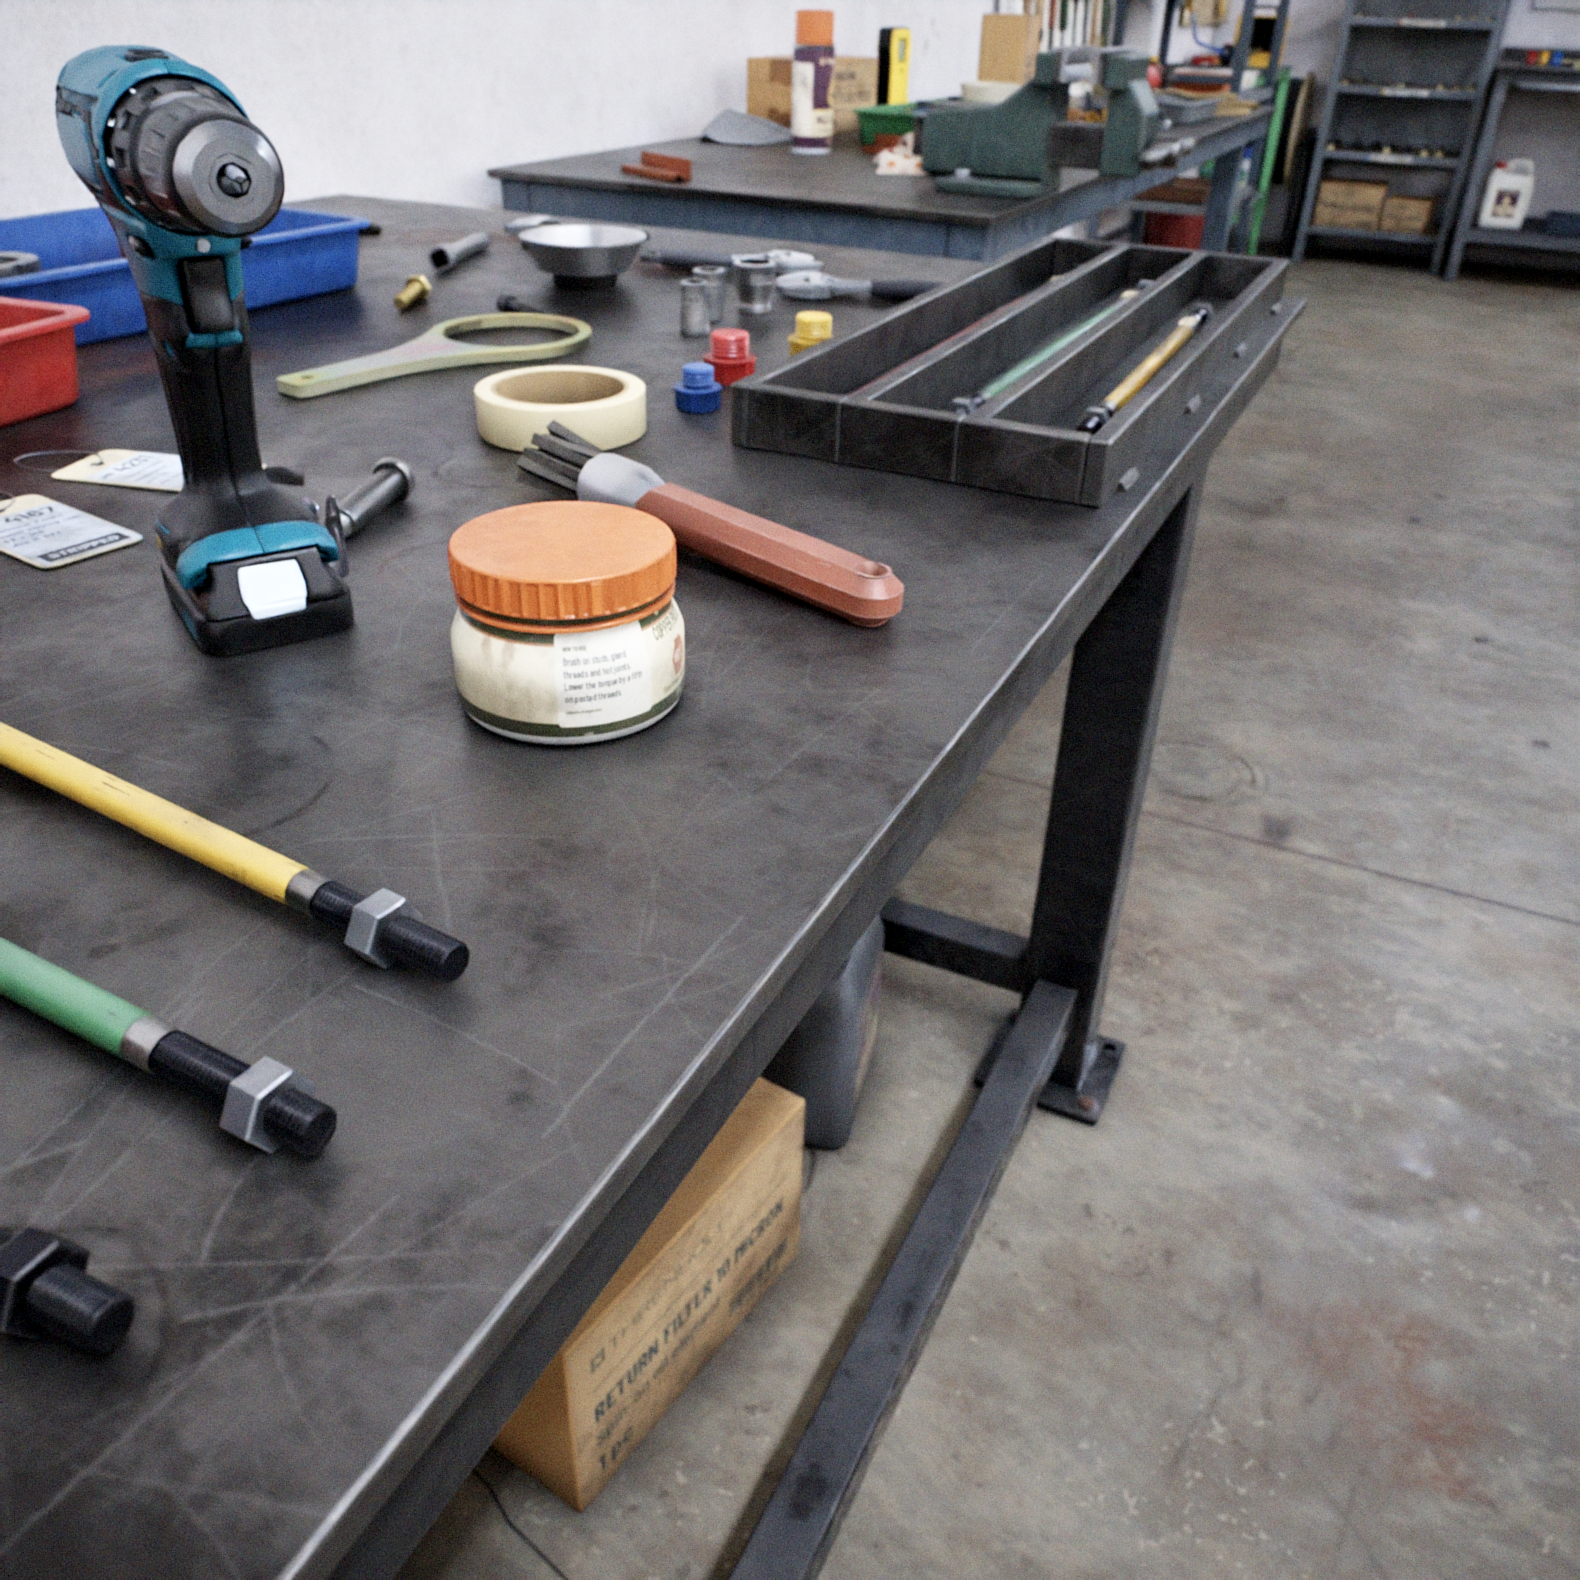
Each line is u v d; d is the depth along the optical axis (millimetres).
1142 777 1384
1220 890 1953
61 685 499
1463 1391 1258
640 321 1050
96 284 925
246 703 490
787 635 552
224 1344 262
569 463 662
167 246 461
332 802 433
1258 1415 1232
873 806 439
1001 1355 1280
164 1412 249
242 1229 286
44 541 617
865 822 430
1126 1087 1598
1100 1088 1581
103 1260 278
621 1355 1104
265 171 406
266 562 522
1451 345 5081
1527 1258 1393
